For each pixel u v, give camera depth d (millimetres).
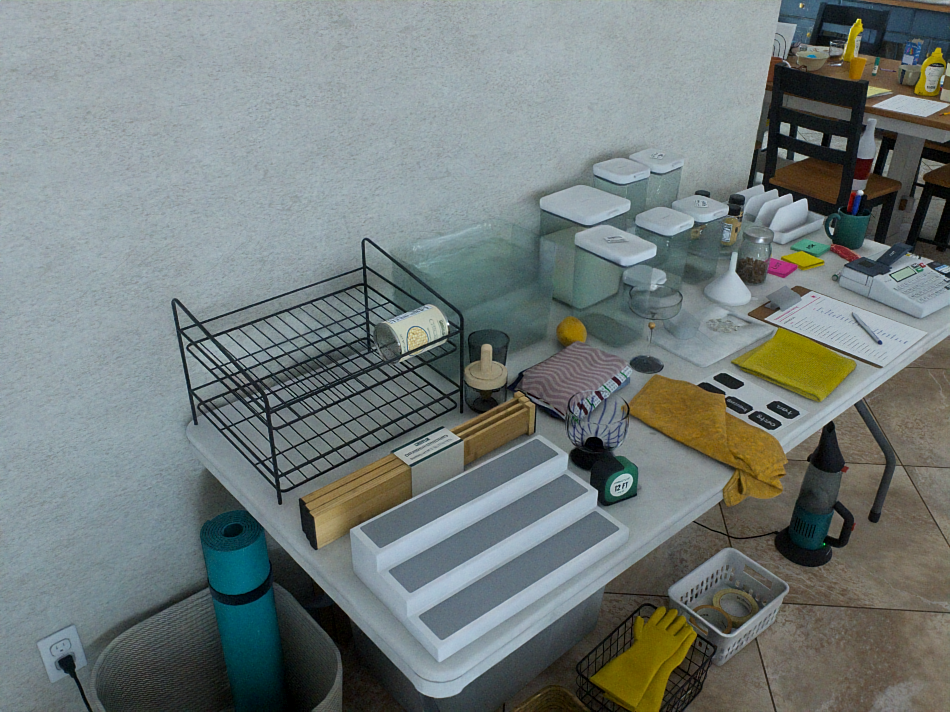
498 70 1788
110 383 1484
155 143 1370
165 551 1709
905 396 3040
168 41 1321
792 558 2326
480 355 1583
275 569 1937
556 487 1355
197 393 1611
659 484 1452
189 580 1781
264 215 1555
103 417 1501
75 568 1586
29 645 1586
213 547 1488
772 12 2364
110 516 1591
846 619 2160
